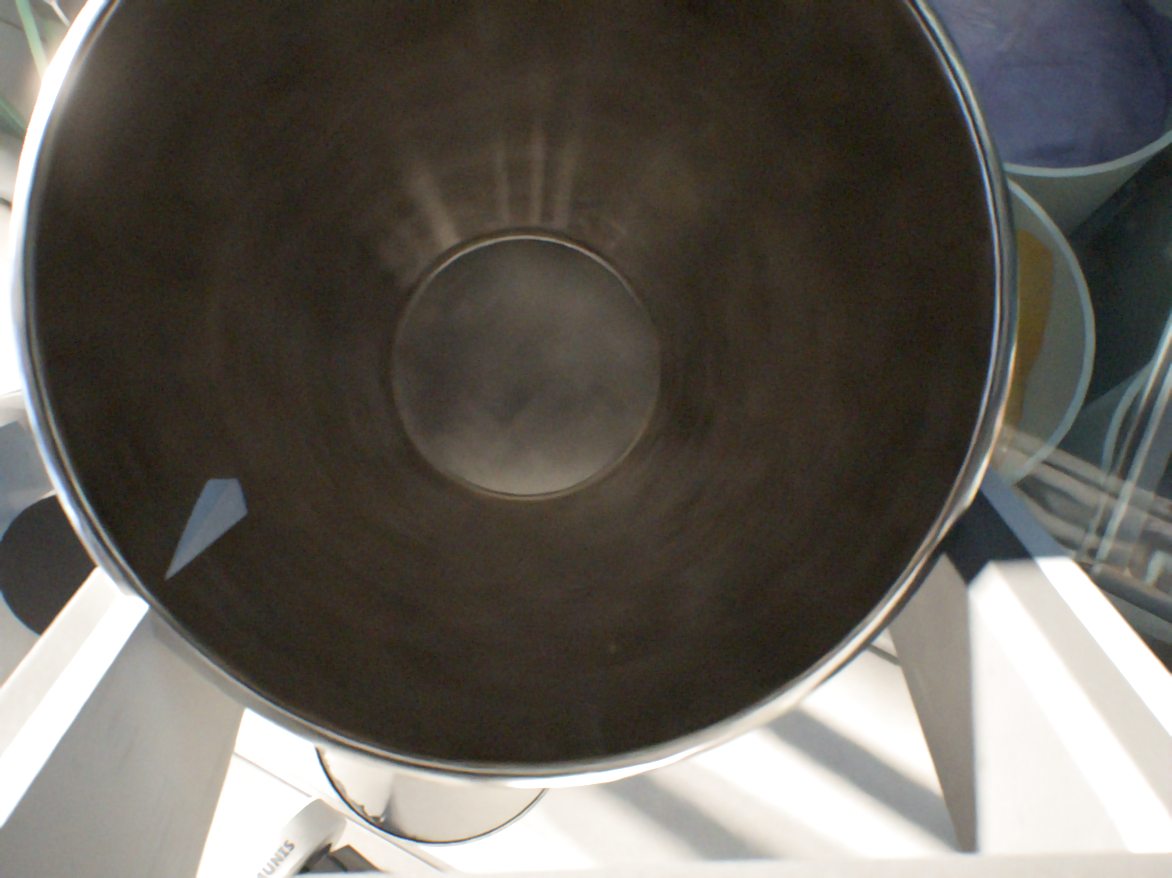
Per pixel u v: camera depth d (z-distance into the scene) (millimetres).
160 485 98
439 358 187
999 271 90
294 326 141
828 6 97
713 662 101
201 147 106
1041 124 720
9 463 240
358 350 168
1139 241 750
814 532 109
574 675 108
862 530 101
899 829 465
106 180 93
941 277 99
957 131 92
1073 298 620
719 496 138
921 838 464
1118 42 734
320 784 467
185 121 101
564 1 115
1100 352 816
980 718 86
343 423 155
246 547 106
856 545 100
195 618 89
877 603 91
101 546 86
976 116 90
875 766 473
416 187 155
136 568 87
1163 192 729
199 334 114
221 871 1253
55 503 203
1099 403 649
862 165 107
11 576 205
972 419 92
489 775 88
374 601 118
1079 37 736
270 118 114
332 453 145
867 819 466
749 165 128
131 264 100
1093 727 69
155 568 90
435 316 187
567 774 89
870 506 102
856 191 110
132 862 82
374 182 144
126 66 90
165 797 88
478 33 121
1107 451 585
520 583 140
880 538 97
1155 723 69
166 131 99
